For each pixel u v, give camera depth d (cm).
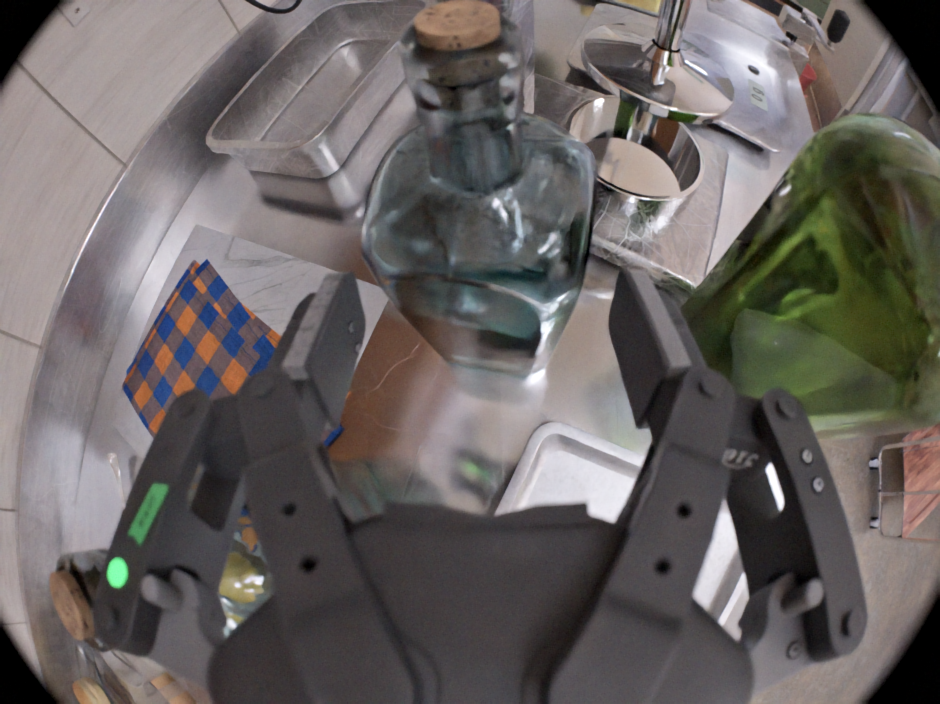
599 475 25.3
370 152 34.4
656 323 8.3
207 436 6.9
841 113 103.1
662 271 25.8
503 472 26.4
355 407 28.7
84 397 30.7
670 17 13.6
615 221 27.0
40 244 21.2
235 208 35.2
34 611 18.5
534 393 27.4
